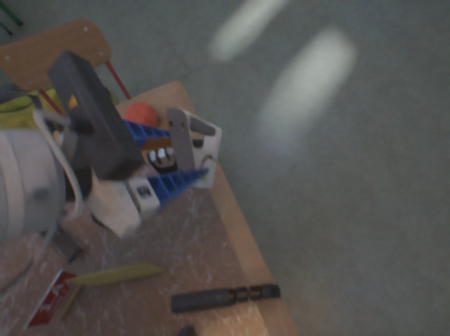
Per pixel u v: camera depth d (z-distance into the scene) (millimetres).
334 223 1279
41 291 689
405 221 1241
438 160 1332
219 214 706
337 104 1539
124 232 297
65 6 2289
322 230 1274
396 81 1546
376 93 1532
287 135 1504
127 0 2211
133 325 626
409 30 1678
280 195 1370
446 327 1079
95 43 1035
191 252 674
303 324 1135
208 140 456
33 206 240
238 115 1605
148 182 331
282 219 1320
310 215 1309
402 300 1123
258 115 1585
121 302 650
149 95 907
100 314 646
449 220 1220
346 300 1148
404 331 1085
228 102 1654
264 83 1674
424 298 1118
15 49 974
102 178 227
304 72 1664
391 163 1358
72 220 756
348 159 1398
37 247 738
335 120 1500
